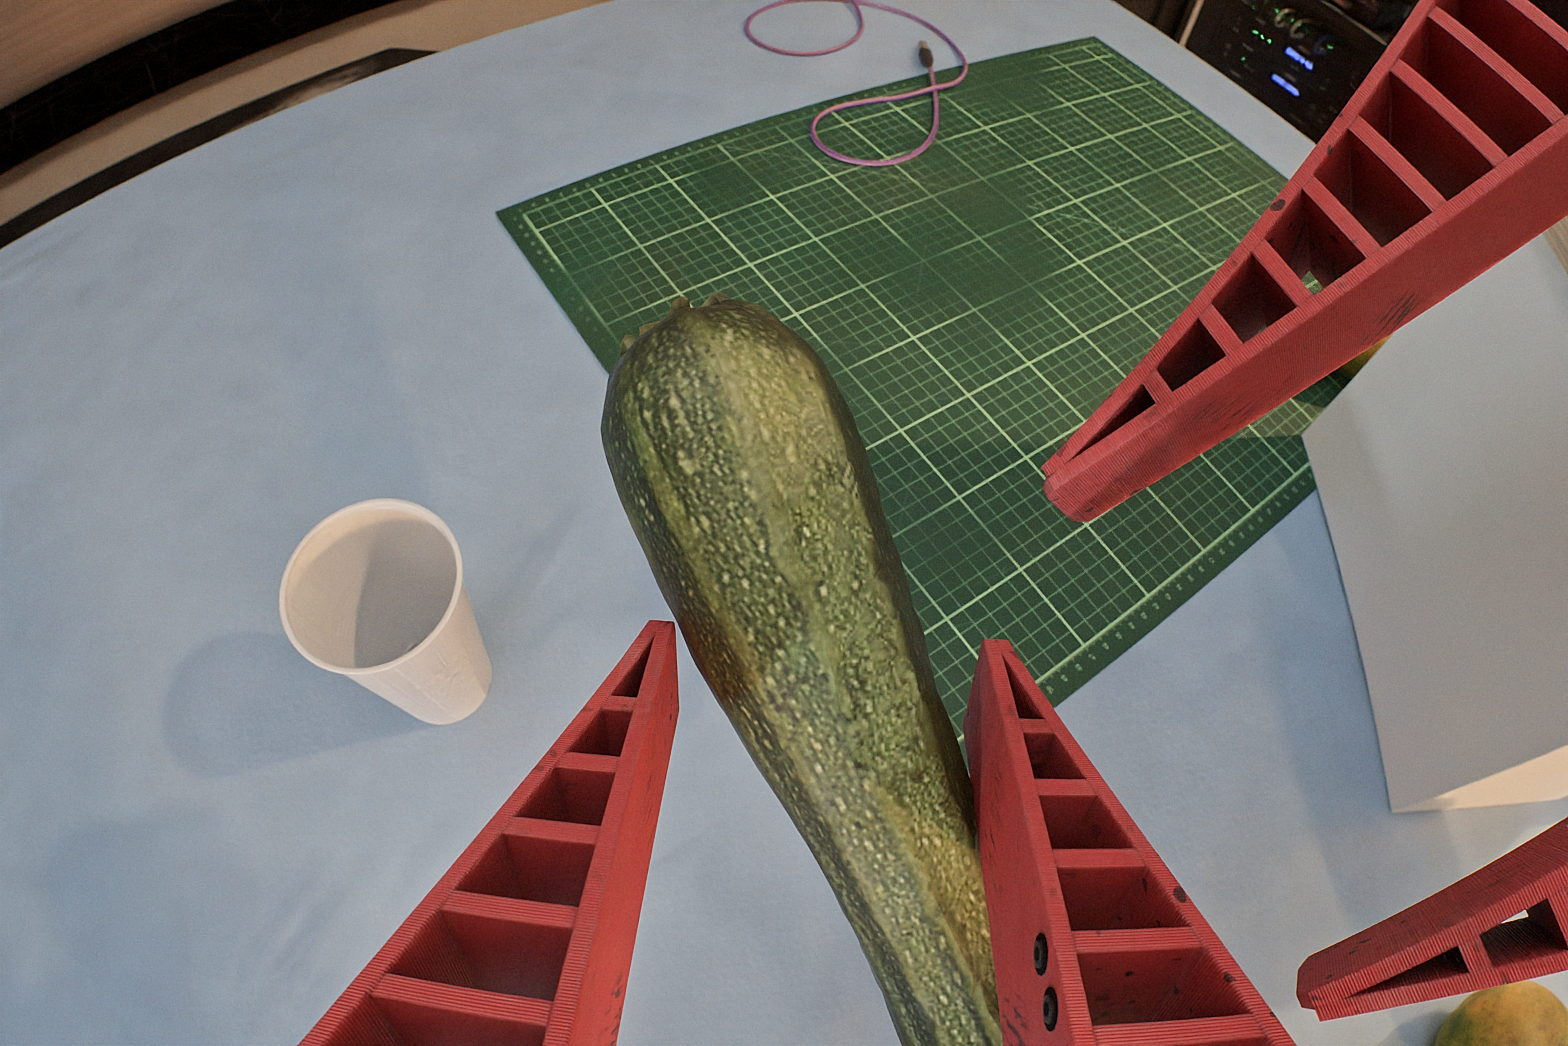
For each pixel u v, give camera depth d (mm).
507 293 491
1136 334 511
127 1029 275
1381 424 406
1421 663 361
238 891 313
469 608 317
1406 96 93
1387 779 374
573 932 80
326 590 307
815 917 334
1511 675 300
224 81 1001
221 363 452
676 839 346
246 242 505
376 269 496
